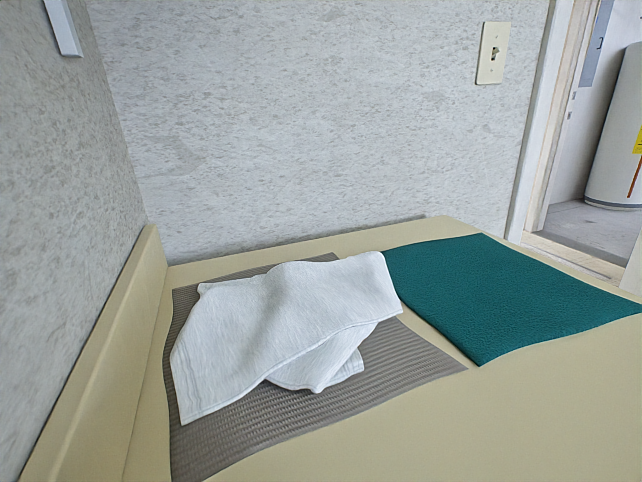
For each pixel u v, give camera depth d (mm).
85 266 278
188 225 576
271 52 520
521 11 644
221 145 546
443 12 591
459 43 624
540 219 2737
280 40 518
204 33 480
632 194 3054
